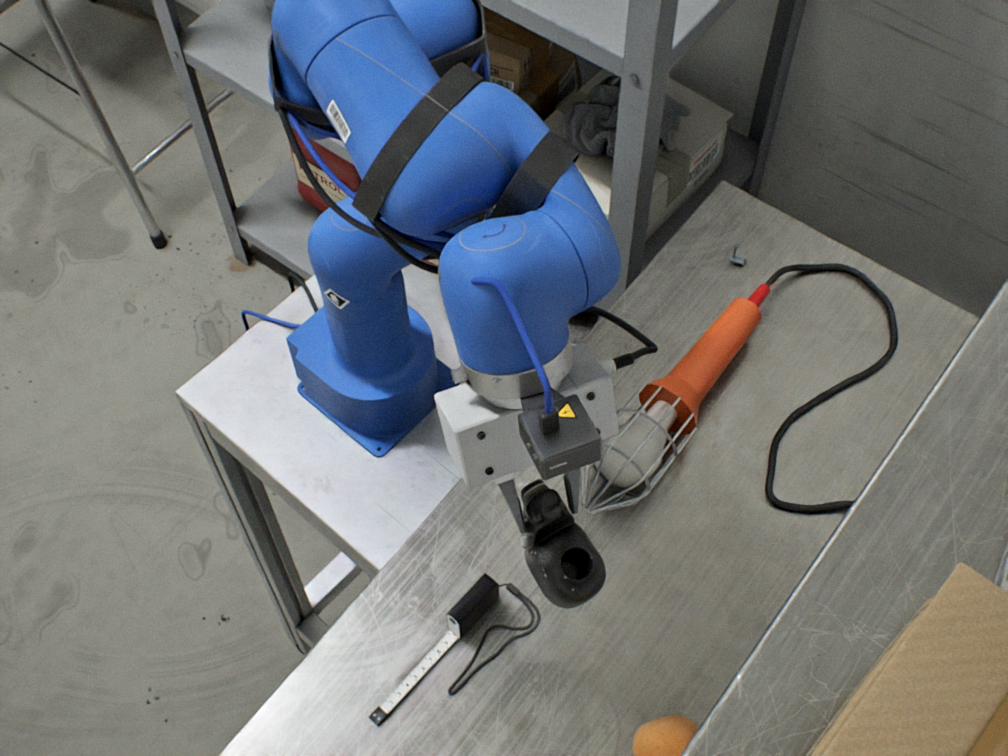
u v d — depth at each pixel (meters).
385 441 1.251
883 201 1.695
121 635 1.970
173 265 2.367
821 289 1.252
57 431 2.176
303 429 1.266
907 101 1.547
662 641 1.058
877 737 0.355
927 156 1.588
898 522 0.489
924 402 0.520
